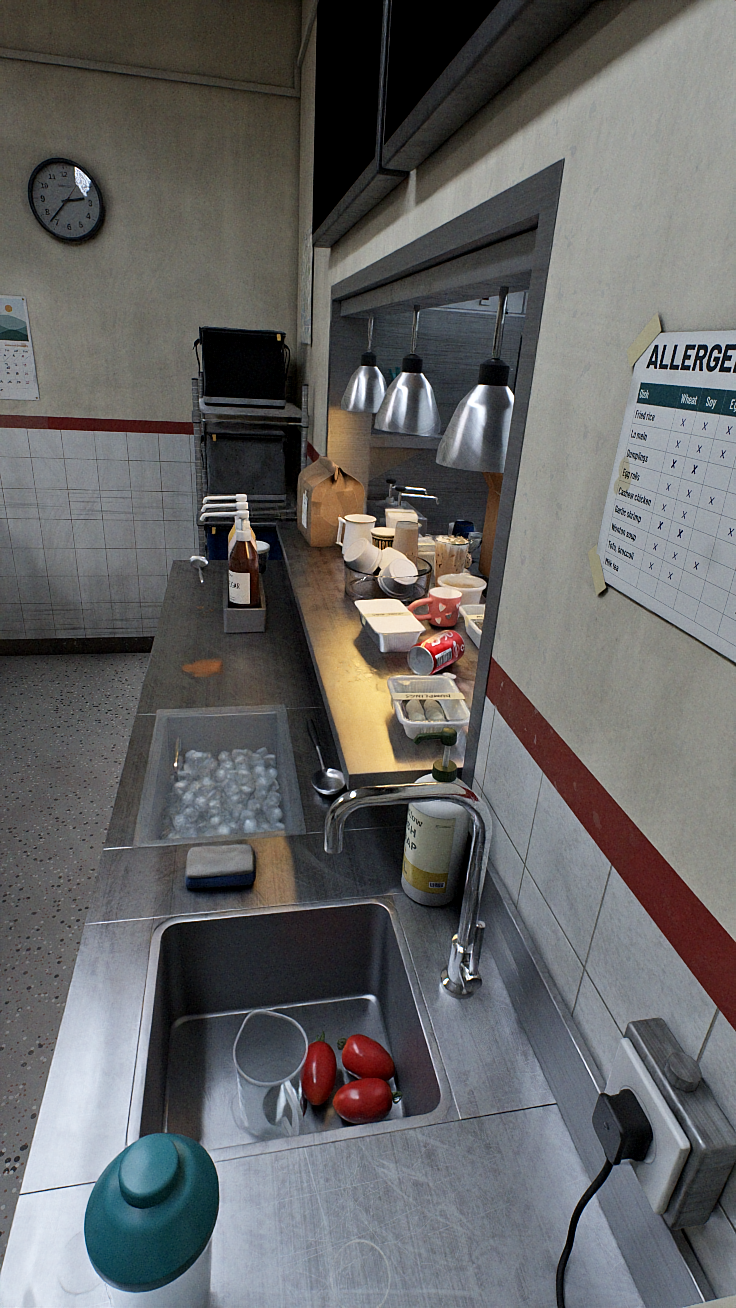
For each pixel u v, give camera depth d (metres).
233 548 1.793
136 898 0.948
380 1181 0.641
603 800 0.639
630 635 0.589
